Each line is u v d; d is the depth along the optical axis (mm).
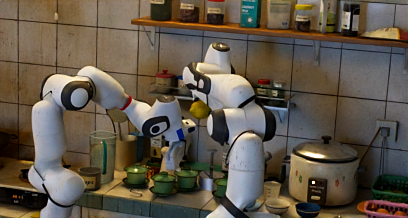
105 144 3303
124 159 3547
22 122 3946
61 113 2878
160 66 3676
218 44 2977
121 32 3702
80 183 2868
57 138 2849
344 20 3252
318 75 3467
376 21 3352
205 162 3699
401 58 3351
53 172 2895
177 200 3220
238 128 2550
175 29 3621
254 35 3518
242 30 3331
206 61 3002
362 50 3393
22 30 3851
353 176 3216
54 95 2840
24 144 3965
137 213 3205
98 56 3759
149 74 3700
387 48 3360
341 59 3425
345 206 3242
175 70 3658
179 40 3625
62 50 3808
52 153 2855
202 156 3698
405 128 3400
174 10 3606
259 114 2584
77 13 3749
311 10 3424
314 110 3502
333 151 3201
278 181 3482
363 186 3500
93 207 3260
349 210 3198
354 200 3319
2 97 3953
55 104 2846
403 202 3230
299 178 3223
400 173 3442
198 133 3684
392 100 3394
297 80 3499
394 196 3195
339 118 3475
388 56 3365
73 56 3797
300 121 3529
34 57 3860
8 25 3869
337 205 3249
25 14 3831
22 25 3846
